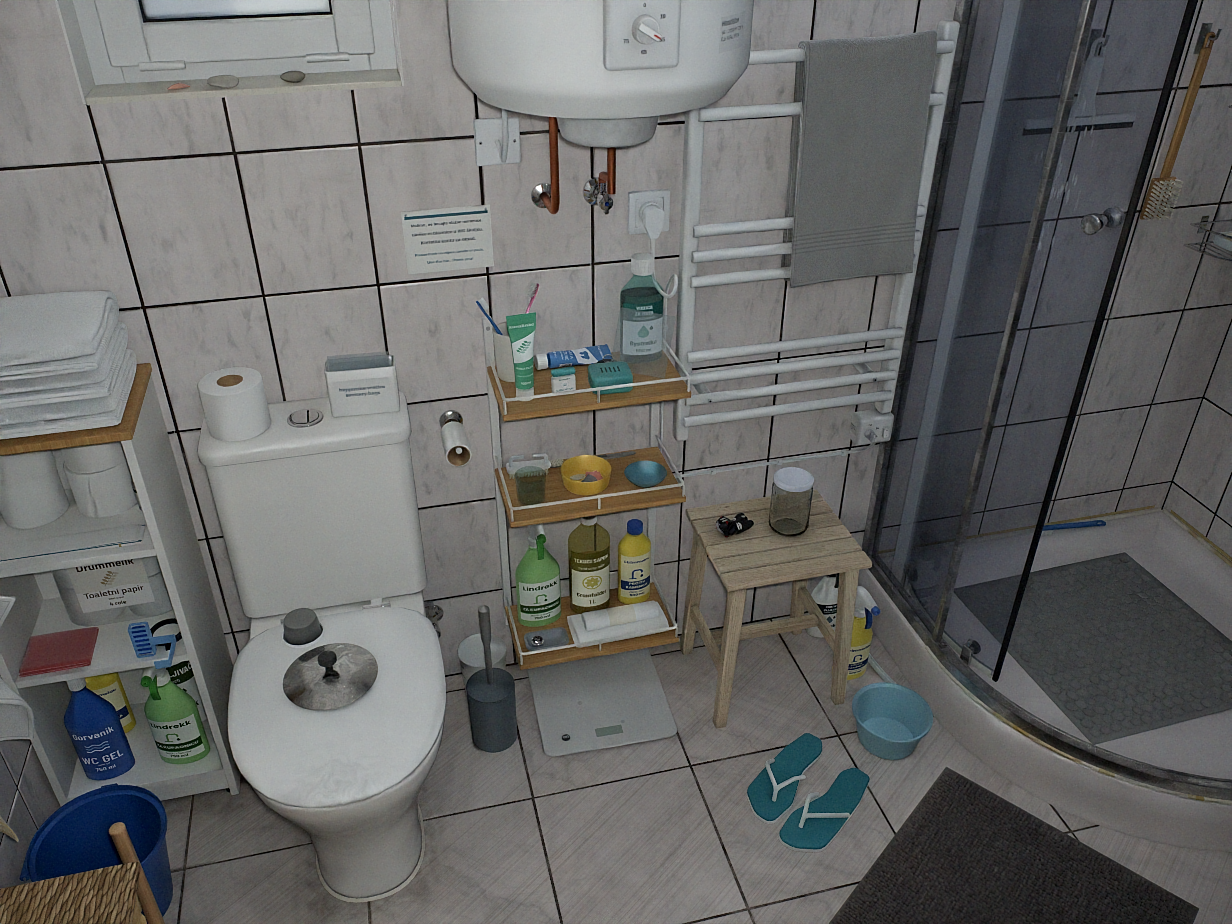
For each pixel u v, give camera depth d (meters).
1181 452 2.594
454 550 2.194
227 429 1.756
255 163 1.670
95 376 1.560
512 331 1.770
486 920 1.854
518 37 1.288
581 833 2.012
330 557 1.919
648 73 1.294
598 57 1.275
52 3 1.483
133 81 1.651
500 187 1.792
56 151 1.588
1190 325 2.368
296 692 1.709
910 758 2.168
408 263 1.823
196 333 1.799
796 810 2.036
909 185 1.866
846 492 2.385
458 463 1.945
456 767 2.154
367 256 1.800
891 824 2.027
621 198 1.858
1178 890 1.898
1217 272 2.302
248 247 1.740
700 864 1.952
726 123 1.831
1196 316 2.358
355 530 1.900
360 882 1.864
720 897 1.893
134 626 1.932
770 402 2.189
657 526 2.298
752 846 1.986
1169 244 2.225
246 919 1.857
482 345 1.949
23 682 1.811
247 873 1.938
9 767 1.798
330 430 1.802
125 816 1.891
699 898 1.891
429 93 1.678
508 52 1.306
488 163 1.755
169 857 1.969
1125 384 2.418
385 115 1.680
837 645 2.214
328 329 1.855
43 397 1.544
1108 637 2.328
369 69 1.730
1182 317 2.349
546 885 1.915
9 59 1.507
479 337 1.938
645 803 2.073
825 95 1.737
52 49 1.514
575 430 2.105
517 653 2.163
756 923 1.848
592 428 2.113
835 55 1.707
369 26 1.673
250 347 1.837
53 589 1.995
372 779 1.575
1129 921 1.837
